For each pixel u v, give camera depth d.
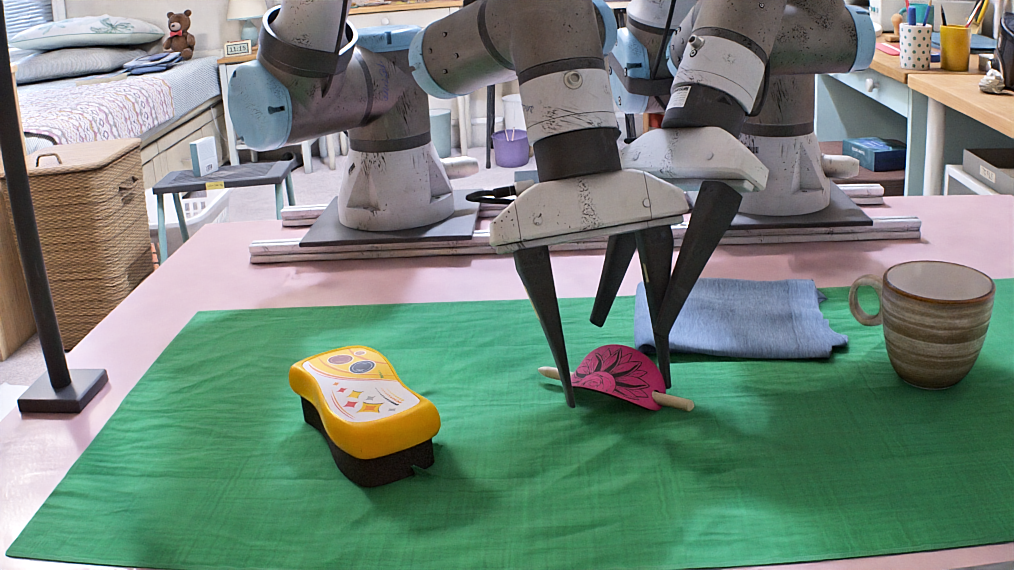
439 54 0.718
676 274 0.655
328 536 0.541
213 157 2.589
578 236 0.666
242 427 0.669
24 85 4.248
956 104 1.634
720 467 0.589
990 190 1.680
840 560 0.490
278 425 0.671
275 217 3.790
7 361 2.554
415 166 1.012
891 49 2.214
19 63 4.174
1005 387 0.652
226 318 0.869
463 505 0.567
